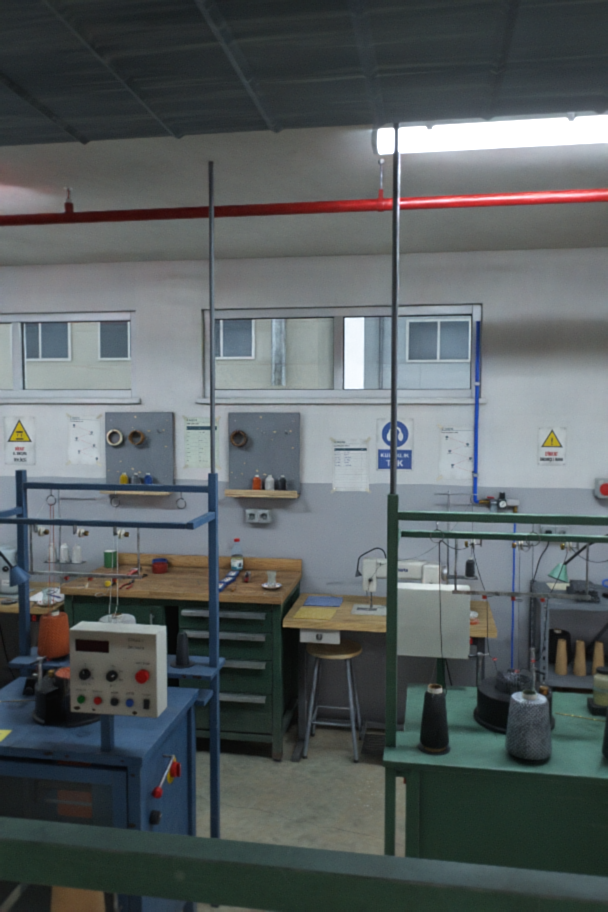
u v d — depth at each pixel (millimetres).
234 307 4312
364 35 901
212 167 2575
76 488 2728
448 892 452
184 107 1132
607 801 2107
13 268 4521
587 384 4020
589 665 3924
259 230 3596
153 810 2254
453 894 452
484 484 4144
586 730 2284
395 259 1981
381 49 946
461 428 4143
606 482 3948
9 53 959
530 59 973
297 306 4251
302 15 864
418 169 2663
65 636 2770
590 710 2414
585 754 2019
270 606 3804
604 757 2002
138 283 4398
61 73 1016
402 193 2965
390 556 2028
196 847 491
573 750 2043
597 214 3284
